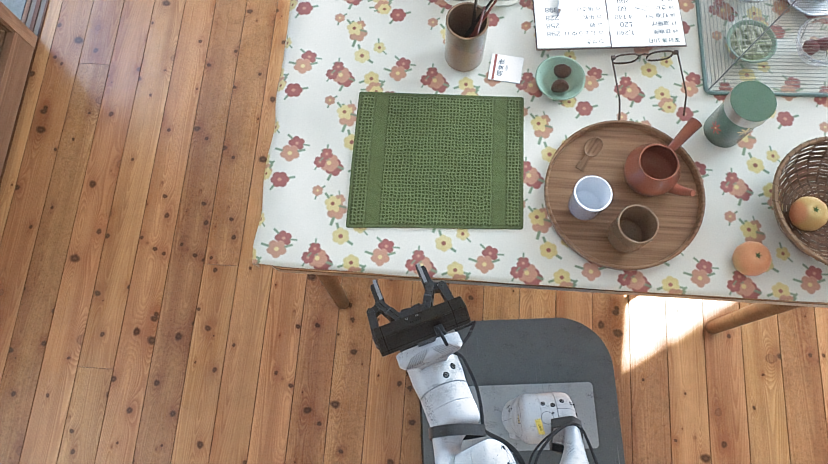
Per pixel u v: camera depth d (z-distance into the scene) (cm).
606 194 113.2
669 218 117.7
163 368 182.5
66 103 206.7
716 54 123.9
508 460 78.7
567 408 115.6
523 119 124.5
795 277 114.9
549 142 123.3
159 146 201.8
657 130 121.0
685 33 128.7
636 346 181.2
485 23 119.2
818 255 108.4
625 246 110.9
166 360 183.1
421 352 83.2
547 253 117.2
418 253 117.7
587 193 118.1
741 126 113.0
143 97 206.7
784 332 181.4
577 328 153.3
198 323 185.9
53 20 215.5
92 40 213.0
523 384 149.0
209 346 183.9
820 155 121.3
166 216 195.2
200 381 181.2
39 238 194.2
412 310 93.4
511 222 118.7
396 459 174.2
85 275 190.6
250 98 205.8
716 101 125.0
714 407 176.1
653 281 115.3
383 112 125.6
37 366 183.5
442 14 131.7
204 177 198.5
